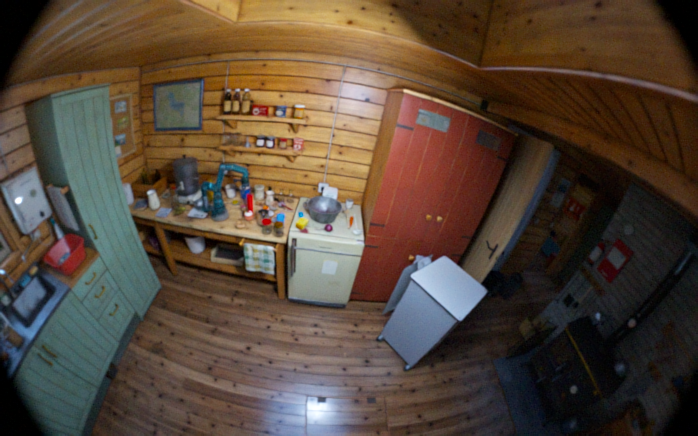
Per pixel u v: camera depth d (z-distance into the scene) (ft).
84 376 1.610
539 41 1.238
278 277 6.164
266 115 5.197
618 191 5.888
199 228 4.985
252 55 4.512
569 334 3.788
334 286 6.254
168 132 5.364
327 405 4.216
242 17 1.898
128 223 3.895
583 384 2.724
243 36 2.804
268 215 5.503
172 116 5.074
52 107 1.034
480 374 5.256
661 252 2.194
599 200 7.455
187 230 5.181
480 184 4.940
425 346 4.691
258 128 5.740
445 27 2.100
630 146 1.396
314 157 6.372
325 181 6.794
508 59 1.779
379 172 5.210
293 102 5.418
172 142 5.580
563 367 3.633
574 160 6.290
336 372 5.073
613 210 6.795
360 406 4.314
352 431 3.693
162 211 4.971
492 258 5.211
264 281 7.204
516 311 7.734
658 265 2.243
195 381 3.711
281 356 5.135
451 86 5.209
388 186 4.930
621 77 0.562
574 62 0.928
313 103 5.477
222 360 4.498
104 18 0.621
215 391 3.712
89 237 2.561
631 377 1.965
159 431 2.199
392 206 5.213
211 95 4.983
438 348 6.100
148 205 5.048
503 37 1.761
